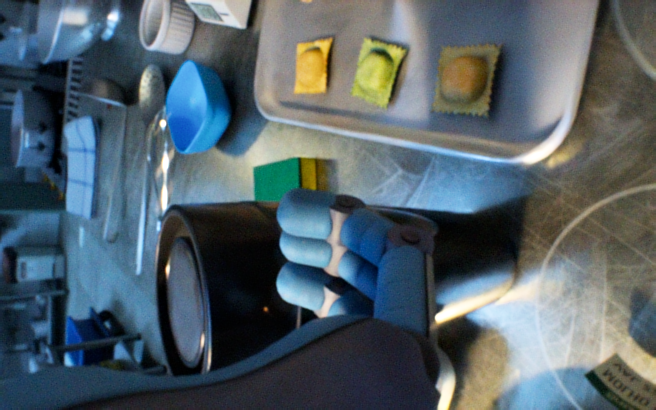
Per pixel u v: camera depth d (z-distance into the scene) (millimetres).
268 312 173
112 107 919
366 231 129
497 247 300
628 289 266
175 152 707
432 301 105
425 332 96
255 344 171
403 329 96
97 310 3953
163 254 220
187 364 191
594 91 278
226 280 164
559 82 293
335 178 448
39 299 4677
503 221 323
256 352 173
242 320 166
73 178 1052
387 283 110
